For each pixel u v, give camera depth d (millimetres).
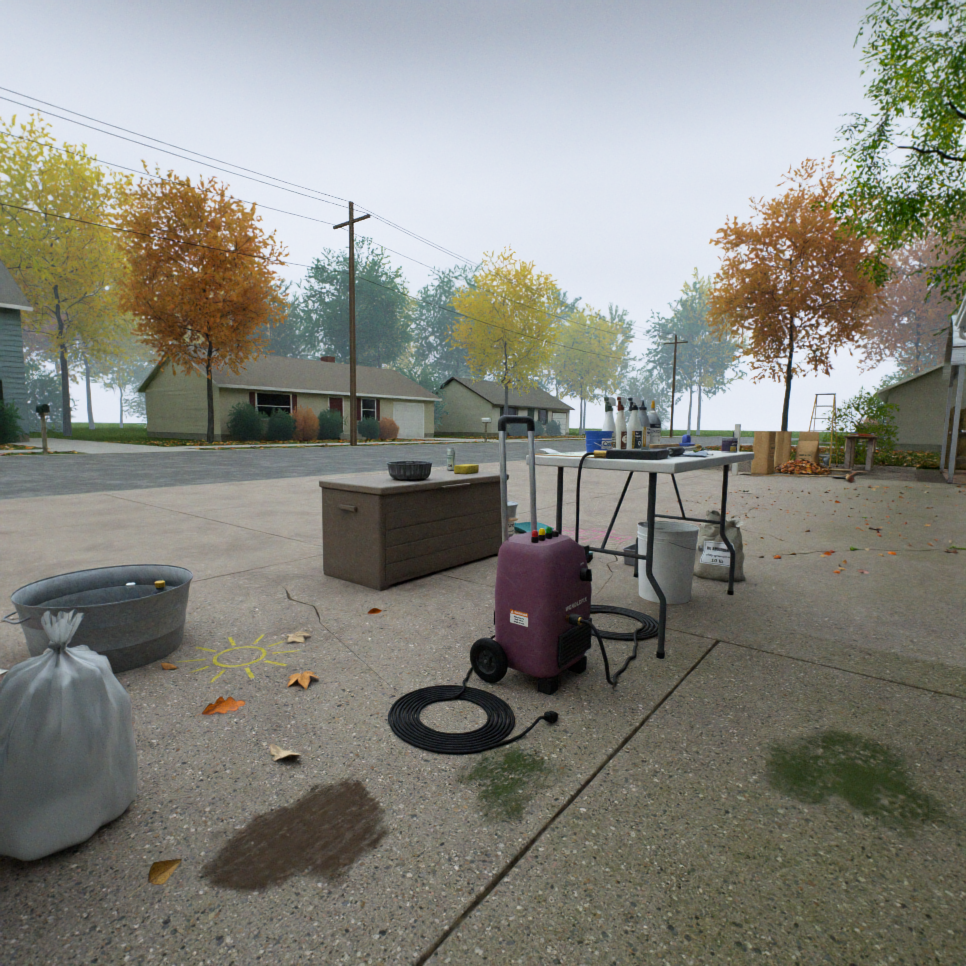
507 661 1803
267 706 1669
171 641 2031
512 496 6727
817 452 11796
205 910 967
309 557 3542
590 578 1819
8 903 975
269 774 1346
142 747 1450
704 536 3167
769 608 2641
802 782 1340
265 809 1223
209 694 1738
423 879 1040
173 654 2033
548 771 1372
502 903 990
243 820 1188
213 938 915
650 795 1286
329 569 3088
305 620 2403
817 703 1729
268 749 1449
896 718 1643
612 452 2043
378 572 2829
